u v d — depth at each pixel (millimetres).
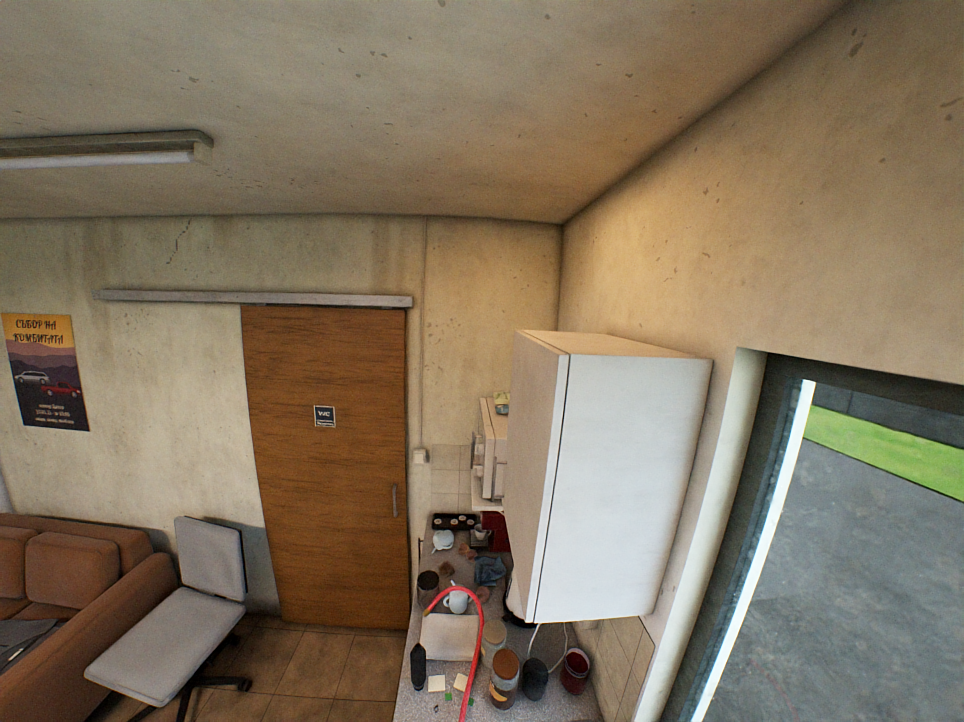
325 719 1185
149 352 1363
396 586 1591
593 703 734
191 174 825
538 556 530
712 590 503
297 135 640
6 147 566
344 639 1562
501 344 1437
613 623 714
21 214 1151
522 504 663
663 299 635
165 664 1005
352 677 1372
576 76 440
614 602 558
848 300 286
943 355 212
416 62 428
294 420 1412
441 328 1413
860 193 272
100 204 1061
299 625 1609
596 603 556
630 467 507
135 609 1196
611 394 484
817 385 6632
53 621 1056
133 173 794
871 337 265
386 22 355
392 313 1354
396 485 1486
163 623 1161
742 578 469
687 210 553
